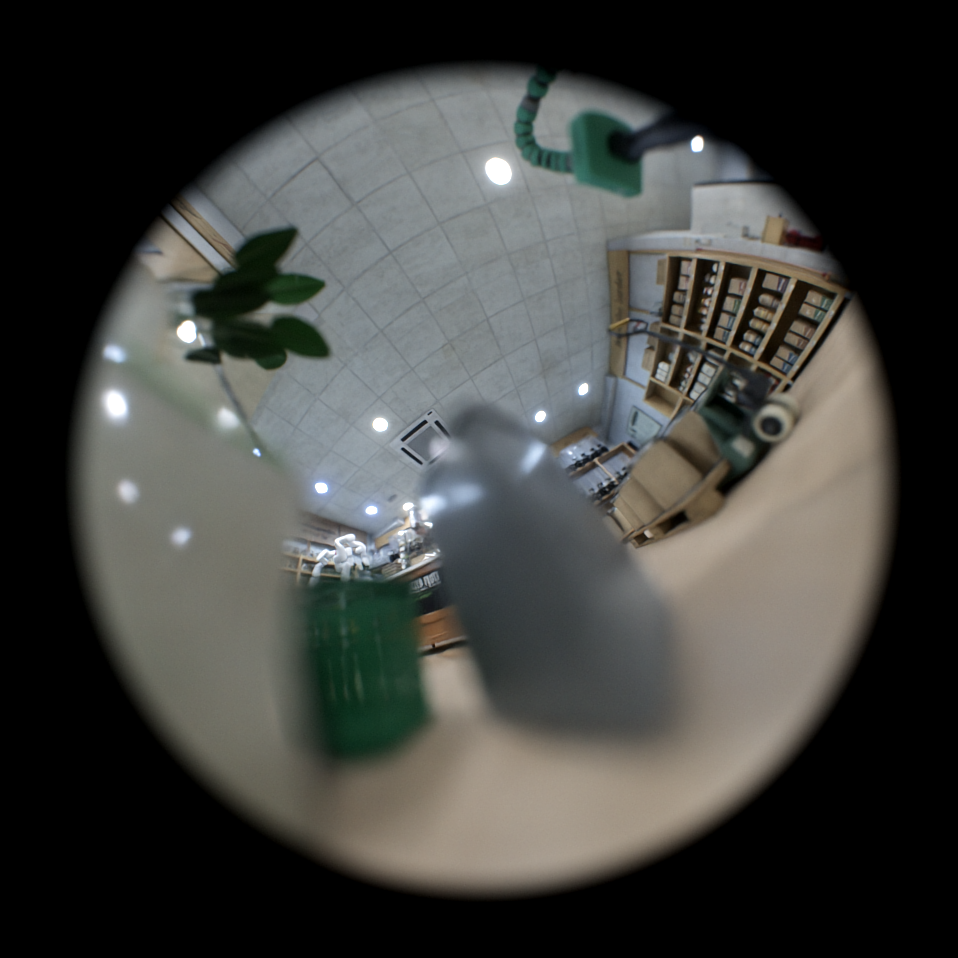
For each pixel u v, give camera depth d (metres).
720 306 0.684
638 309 1.623
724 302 0.621
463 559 0.322
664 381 1.846
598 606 0.141
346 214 0.530
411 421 2.513
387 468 2.948
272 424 1.547
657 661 0.105
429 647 1.618
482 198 0.733
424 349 1.856
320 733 0.111
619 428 3.977
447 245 1.062
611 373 3.054
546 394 3.057
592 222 0.972
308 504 0.249
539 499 0.233
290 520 0.204
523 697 0.162
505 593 0.230
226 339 0.277
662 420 2.547
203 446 0.102
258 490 0.171
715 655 0.085
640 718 0.065
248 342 0.358
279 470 0.216
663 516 0.833
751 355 0.619
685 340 1.273
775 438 0.276
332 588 0.291
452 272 1.296
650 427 2.926
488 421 0.384
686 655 0.122
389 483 3.211
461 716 0.235
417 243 0.968
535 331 2.107
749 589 0.110
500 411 0.584
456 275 1.332
